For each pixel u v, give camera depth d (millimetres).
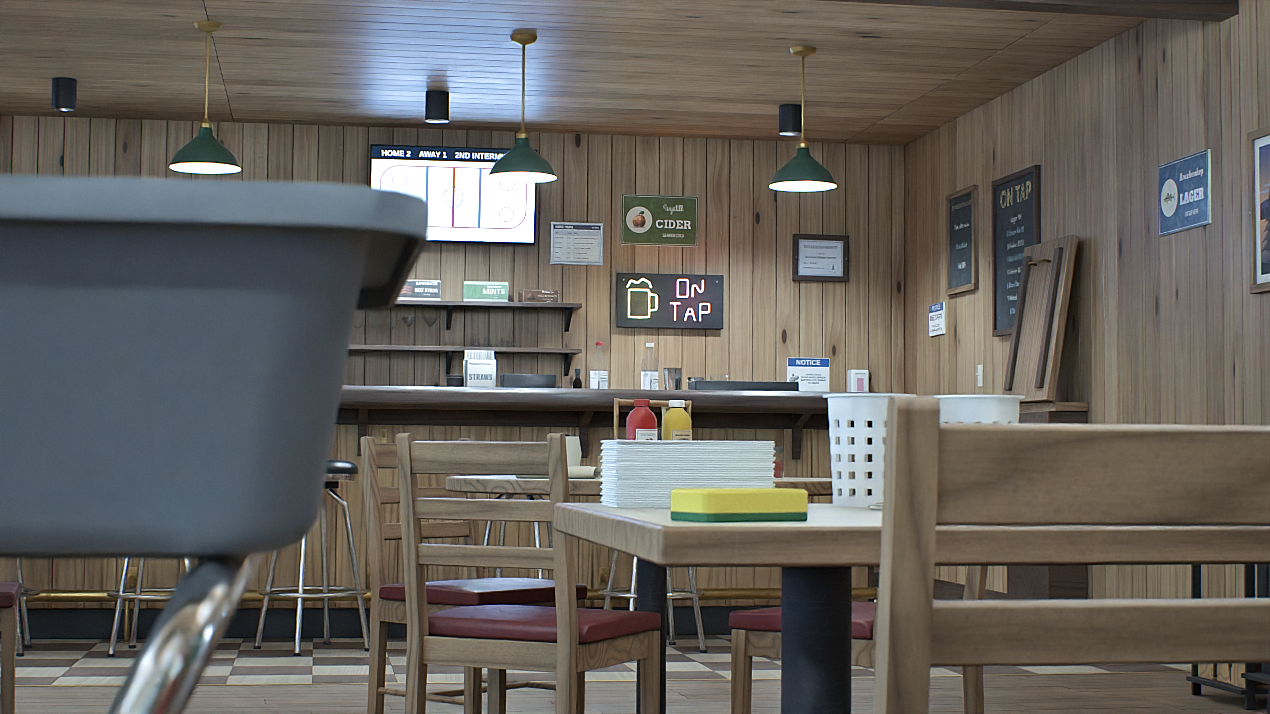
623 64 9133
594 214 11135
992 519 1289
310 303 658
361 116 10599
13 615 4739
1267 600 1326
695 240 11216
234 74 9426
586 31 8421
